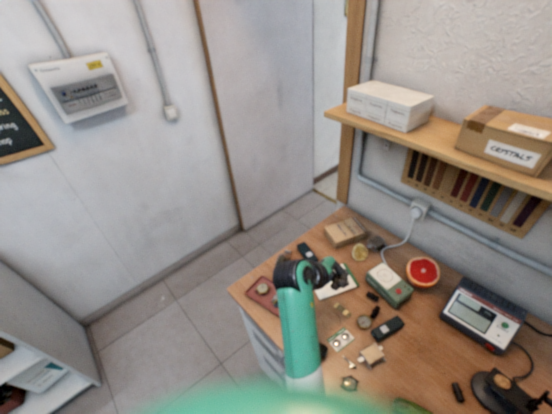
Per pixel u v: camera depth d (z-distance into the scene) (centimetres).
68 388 140.8
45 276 146.6
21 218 126.6
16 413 134.6
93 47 114.8
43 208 130.9
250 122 189.1
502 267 79.8
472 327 73.1
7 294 117.2
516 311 70.0
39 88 109.6
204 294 195.0
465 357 71.1
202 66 152.1
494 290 85.5
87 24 110.2
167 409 6.2
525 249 72.2
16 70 103.4
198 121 168.0
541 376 66.6
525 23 52.5
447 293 86.5
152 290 199.5
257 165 213.4
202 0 130.2
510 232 72.7
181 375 152.9
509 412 60.3
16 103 106.3
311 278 56.1
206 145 180.3
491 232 77.6
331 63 218.9
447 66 65.7
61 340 137.1
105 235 160.7
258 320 85.0
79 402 144.0
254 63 168.0
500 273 81.2
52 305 151.7
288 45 177.6
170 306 188.6
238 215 230.8
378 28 73.7
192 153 176.1
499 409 60.7
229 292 93.6
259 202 235.3
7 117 107.1
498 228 74.8
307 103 216.6
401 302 83.2
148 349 165.4
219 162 194.1
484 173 53.9
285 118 209.0
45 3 100.7
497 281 83.2
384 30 72.8
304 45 186.2
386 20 71.0
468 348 72.8
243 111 180.8
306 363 50.9
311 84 209.3
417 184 89.4
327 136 262.4
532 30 52.2
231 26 146.5
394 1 67.2
